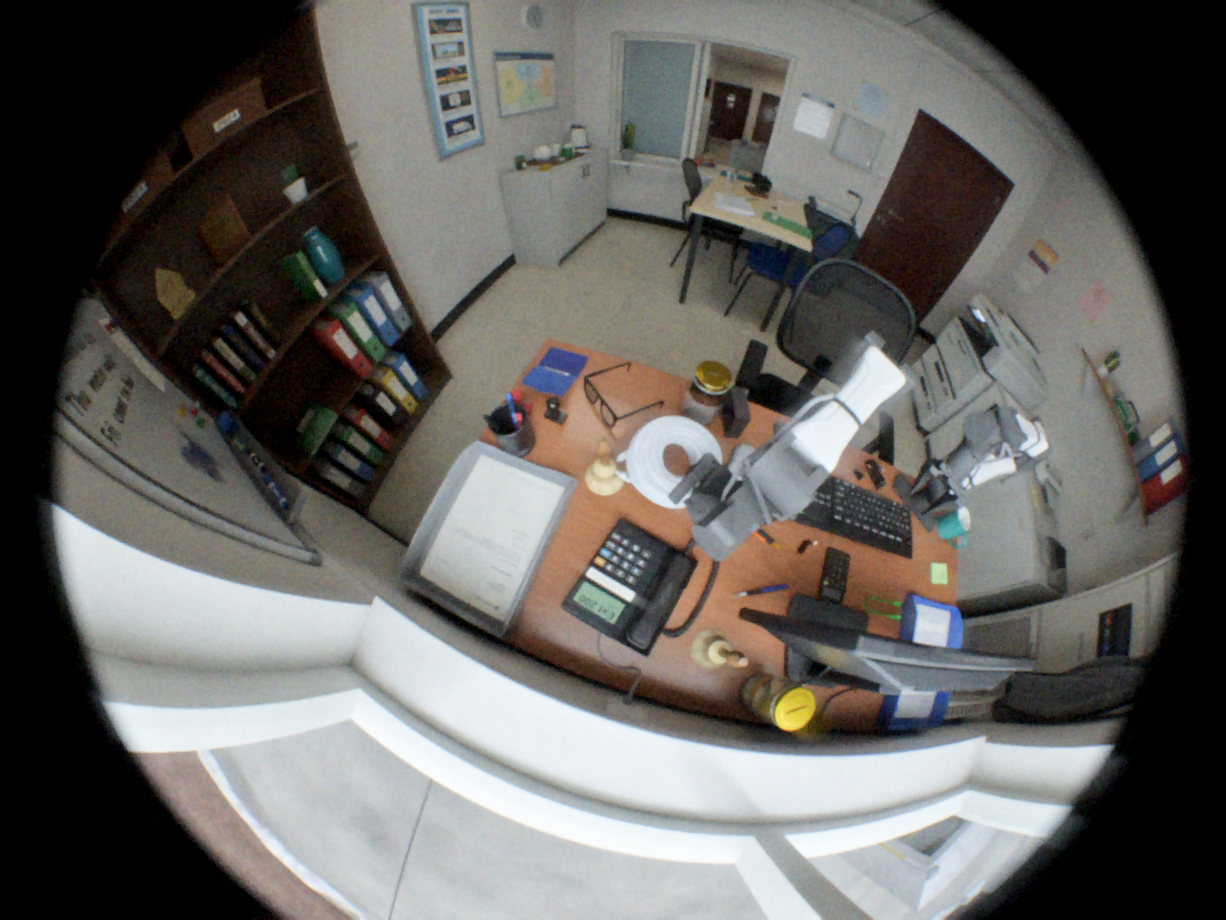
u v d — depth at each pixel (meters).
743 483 0.373
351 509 1.245
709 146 4.834
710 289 2.155
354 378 1.129
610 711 0.388
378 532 1.123
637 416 0.747
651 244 2.424
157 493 0.081
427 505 1.407
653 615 0.501
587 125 1.786
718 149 5.239
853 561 0.614
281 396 0.907
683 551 0.622
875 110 0.781
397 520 1.366
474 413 1.627
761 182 1.531
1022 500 0.730
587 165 1.729
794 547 0.628
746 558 0.618
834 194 1.642
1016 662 0.152
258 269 0.542
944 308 1.858
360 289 0.972
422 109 0.714
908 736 0.392
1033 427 0.272
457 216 1.457
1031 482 0.714
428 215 1.259
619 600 0.533
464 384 1.708
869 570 0.604
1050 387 0.743
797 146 1.420
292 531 0.352
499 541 0.610
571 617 0.563
